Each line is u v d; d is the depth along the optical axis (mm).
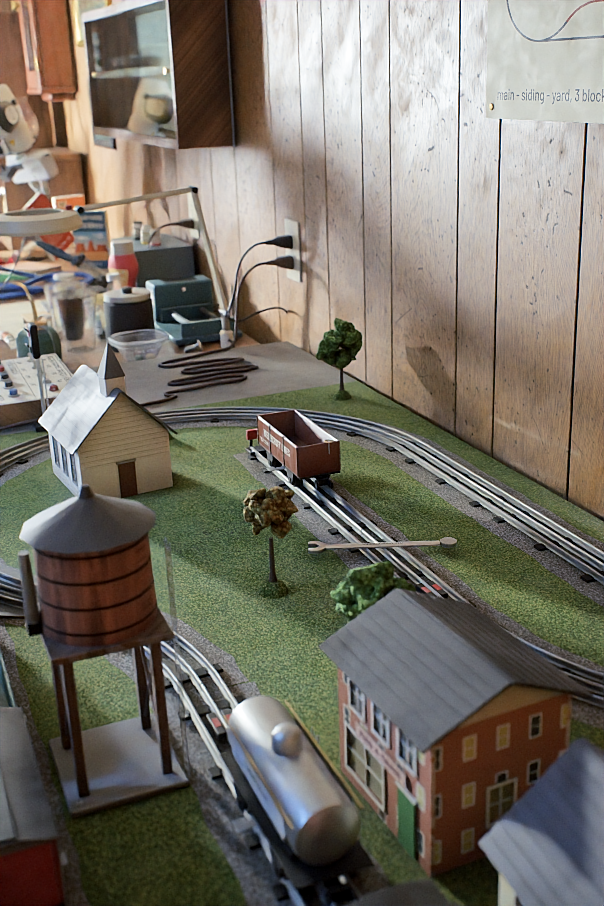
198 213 2069
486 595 1068
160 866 720
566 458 1305
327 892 645
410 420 1603
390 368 1726
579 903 559
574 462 1291
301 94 1883
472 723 675
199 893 695
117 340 2168
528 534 1191
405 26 1501
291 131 1953
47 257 3520
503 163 1329
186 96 2167
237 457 1476
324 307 1943
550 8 1191
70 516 736
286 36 1903
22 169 3063
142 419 1336
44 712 900
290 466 1314
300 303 2051
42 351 2054
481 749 686
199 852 731
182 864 721
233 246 2375
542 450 1352
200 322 2244
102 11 2614
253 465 1442
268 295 2213
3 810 638
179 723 876
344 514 1248
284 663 960
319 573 1129
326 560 1158
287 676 939
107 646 742
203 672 944
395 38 1534
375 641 754
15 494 1377
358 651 753
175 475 1421
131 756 828
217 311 2521
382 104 1604
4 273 3222
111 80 2694
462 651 709
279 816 663
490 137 1346
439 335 1555
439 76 1438
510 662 707
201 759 829
